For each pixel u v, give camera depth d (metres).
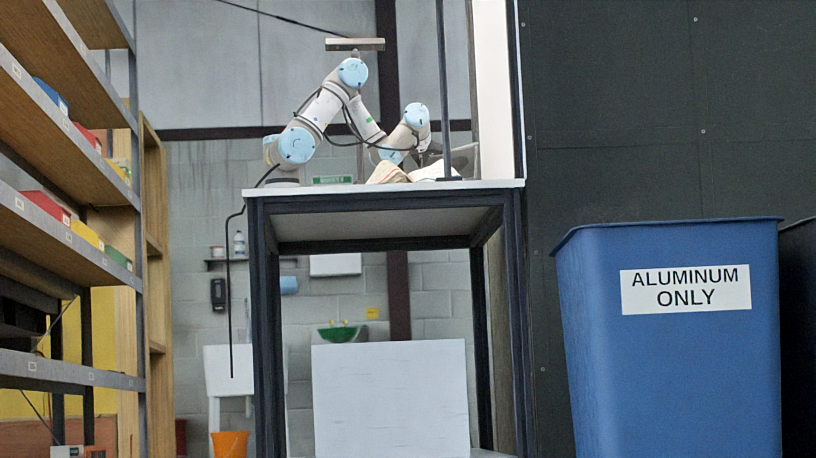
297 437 9.786
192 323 9.819
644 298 2.762
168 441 6.842
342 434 3.157
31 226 3.659
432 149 3.602
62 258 4.370
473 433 9.856
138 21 10.193
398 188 3.066
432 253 9.966
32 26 3.949
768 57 3.472
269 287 3.831
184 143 9.941
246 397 9.453
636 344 2.760
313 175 9.971
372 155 3.556
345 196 3.067
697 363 2.759
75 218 9.844
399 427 3.166
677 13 3.469
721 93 3.456
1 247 3.997
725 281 2.765
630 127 3.434
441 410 3.175
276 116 10.174
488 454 3.255
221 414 9.768
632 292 2.762
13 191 3.162
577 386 3.047
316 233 3.705
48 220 3.546
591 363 2.793
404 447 3.162
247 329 9.771
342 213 3.364
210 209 9.906
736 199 3.431
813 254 2.829
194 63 10.153
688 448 2.750
